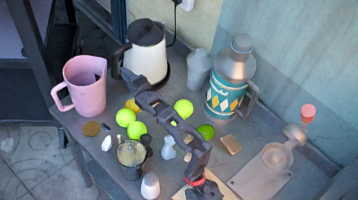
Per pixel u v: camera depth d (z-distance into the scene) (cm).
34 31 131.5
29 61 145.0
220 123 129.3
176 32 145.6
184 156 122.1
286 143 105.8
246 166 120.6
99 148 121.5
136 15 160.6
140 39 117.1
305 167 122.9
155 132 125.8
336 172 118.2
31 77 199.1
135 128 119.1
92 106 121.1
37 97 193.1
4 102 190.3
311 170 122.5
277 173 120.1
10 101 190.8
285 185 119.3
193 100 133.3
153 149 122.6
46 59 148.1
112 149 121.6
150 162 120.2
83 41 230.7
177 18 139.5
